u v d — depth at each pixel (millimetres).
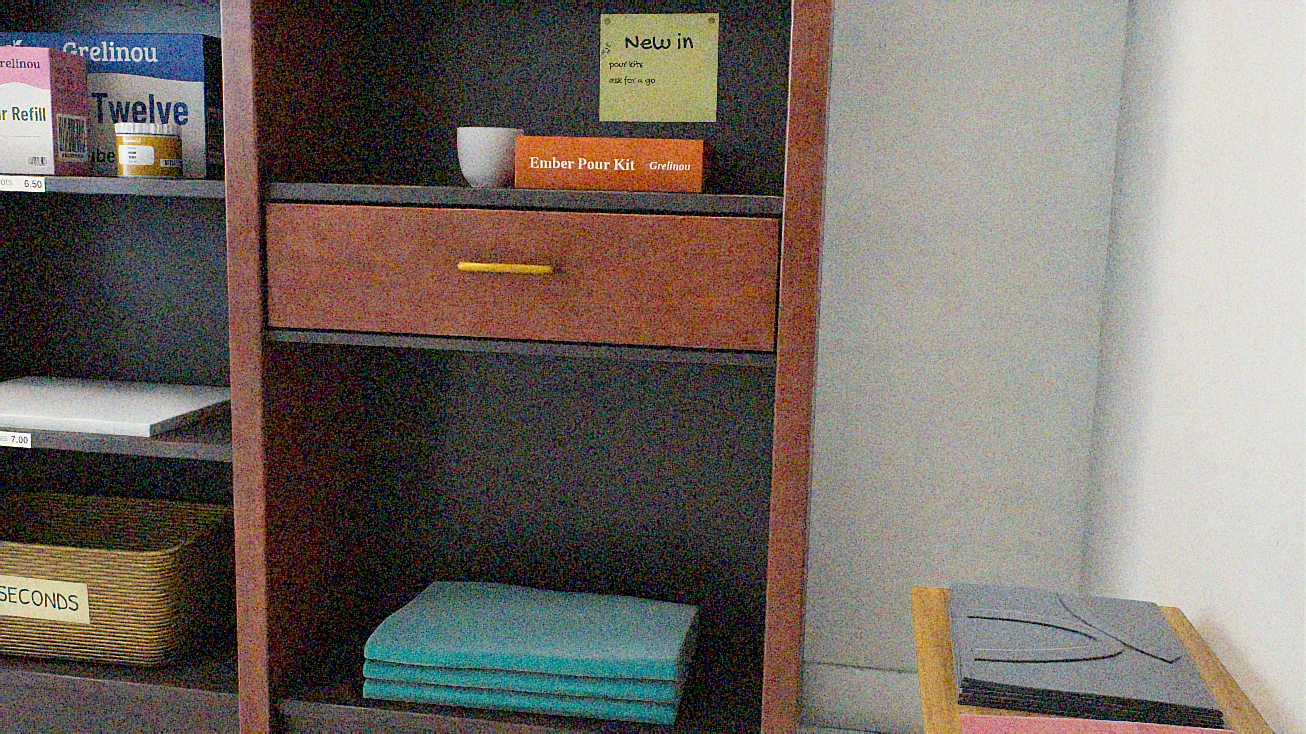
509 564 1821
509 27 1703
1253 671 965
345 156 1701
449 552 1836
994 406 1686
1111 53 1593
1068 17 1596
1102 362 1622
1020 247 1649
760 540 1746
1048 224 1638
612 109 1691
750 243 1360
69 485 1938
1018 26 1609
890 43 1641
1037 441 1683
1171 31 1341
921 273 1678
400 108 1749
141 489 1915
